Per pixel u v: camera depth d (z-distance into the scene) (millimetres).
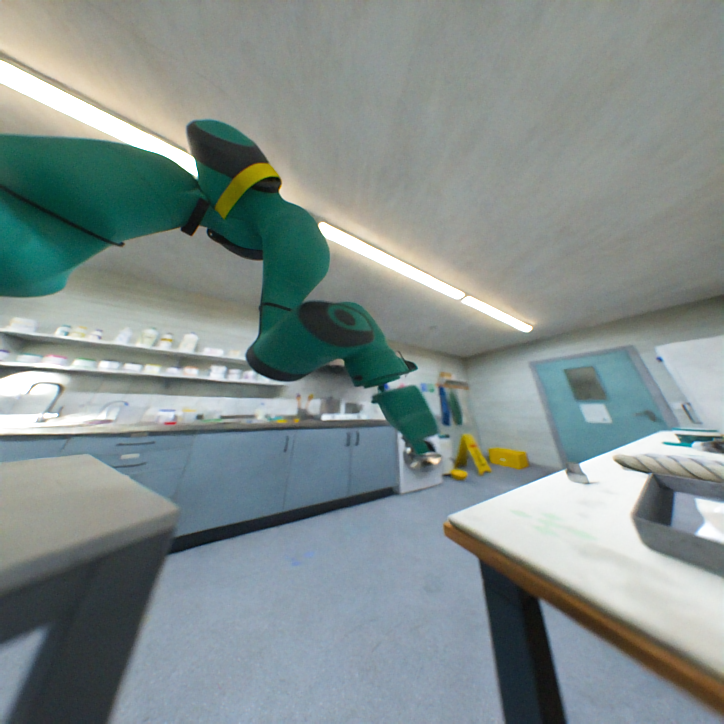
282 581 878
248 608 757
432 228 1231
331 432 1628
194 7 561
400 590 841
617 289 1811
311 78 679
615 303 2042
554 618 735
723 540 200
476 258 1467
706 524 227
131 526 132
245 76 677
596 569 166
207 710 500
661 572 164
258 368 255
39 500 164
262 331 291
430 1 549
